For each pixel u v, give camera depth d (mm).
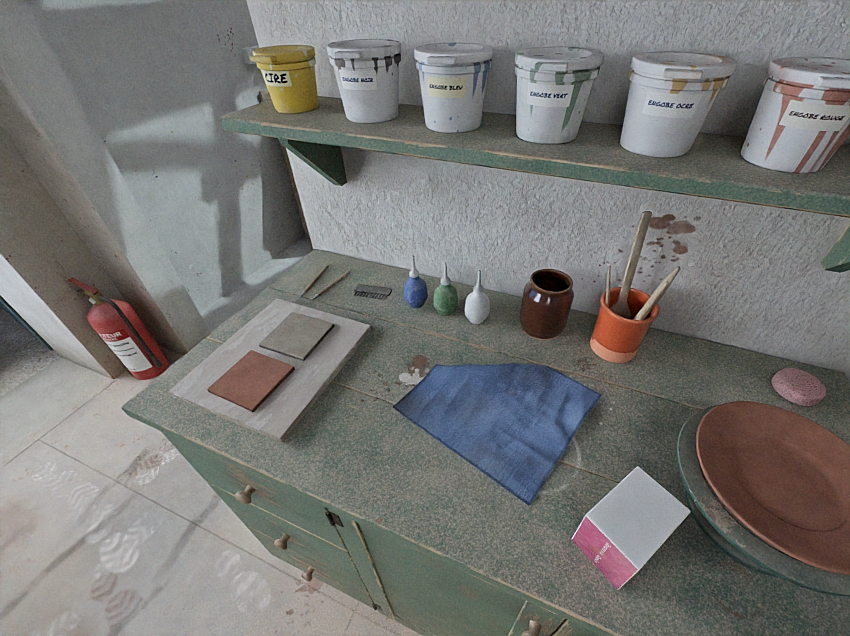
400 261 1038
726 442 542
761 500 487
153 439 1682
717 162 521
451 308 874
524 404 713
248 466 636
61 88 1299
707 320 810
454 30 660
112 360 1908
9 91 1225
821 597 493
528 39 628
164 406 723
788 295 719
